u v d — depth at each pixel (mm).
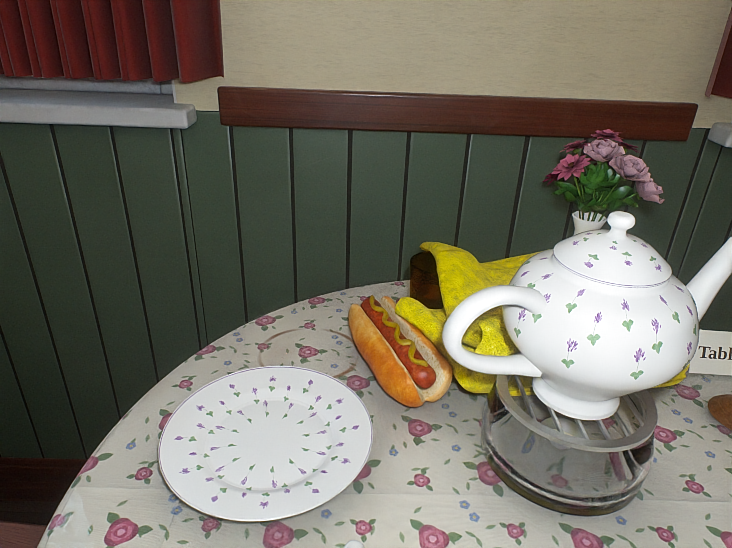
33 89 919
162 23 729
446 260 589
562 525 392
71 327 1054
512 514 399
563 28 806
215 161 900
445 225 954
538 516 398
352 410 462
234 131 877
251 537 375
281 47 818
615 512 404
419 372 464
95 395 1133
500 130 858
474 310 332
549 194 928
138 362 1094
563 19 800
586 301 334
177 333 1060
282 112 845
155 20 716
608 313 326
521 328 360
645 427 382
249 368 543
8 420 1166
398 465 437
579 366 334
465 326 333
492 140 885
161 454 409
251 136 881
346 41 814
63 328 1055
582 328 329
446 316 548
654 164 903
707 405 517
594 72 835
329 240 968
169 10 738
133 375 1109
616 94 850
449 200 932
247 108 842
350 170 909
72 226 955
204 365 545
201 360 553
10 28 716
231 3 790
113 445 446
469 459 446
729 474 441
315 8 793
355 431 440
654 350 323
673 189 923
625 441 369
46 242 969
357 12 795
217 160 900
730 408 488
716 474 440
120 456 436
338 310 650
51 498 1262
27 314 1041
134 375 1109
